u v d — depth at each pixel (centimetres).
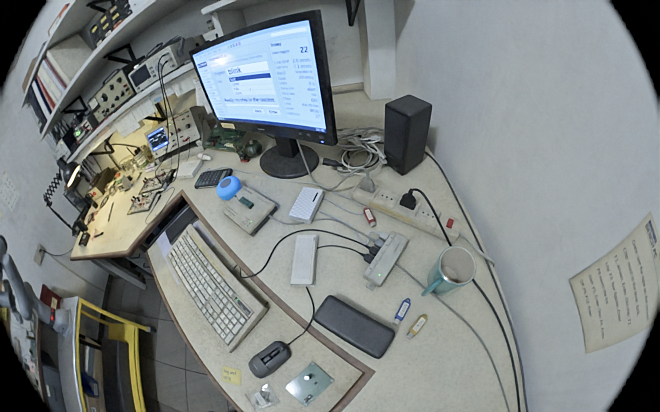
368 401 27.9
